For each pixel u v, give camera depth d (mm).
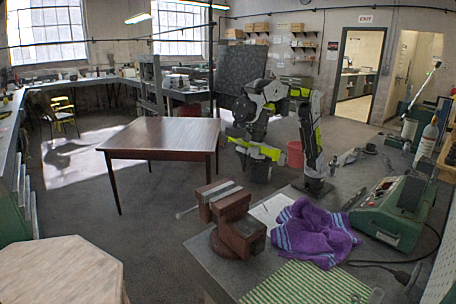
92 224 2073
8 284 963
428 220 821
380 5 4283
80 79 5183
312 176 983
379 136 1728
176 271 1653
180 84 3529
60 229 1981
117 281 1080
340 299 549
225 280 612
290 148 3123
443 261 361
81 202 2374
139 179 2848
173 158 1937
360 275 617
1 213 1224
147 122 2557
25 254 1168
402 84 5574
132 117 5486
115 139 2060
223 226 676
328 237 700
